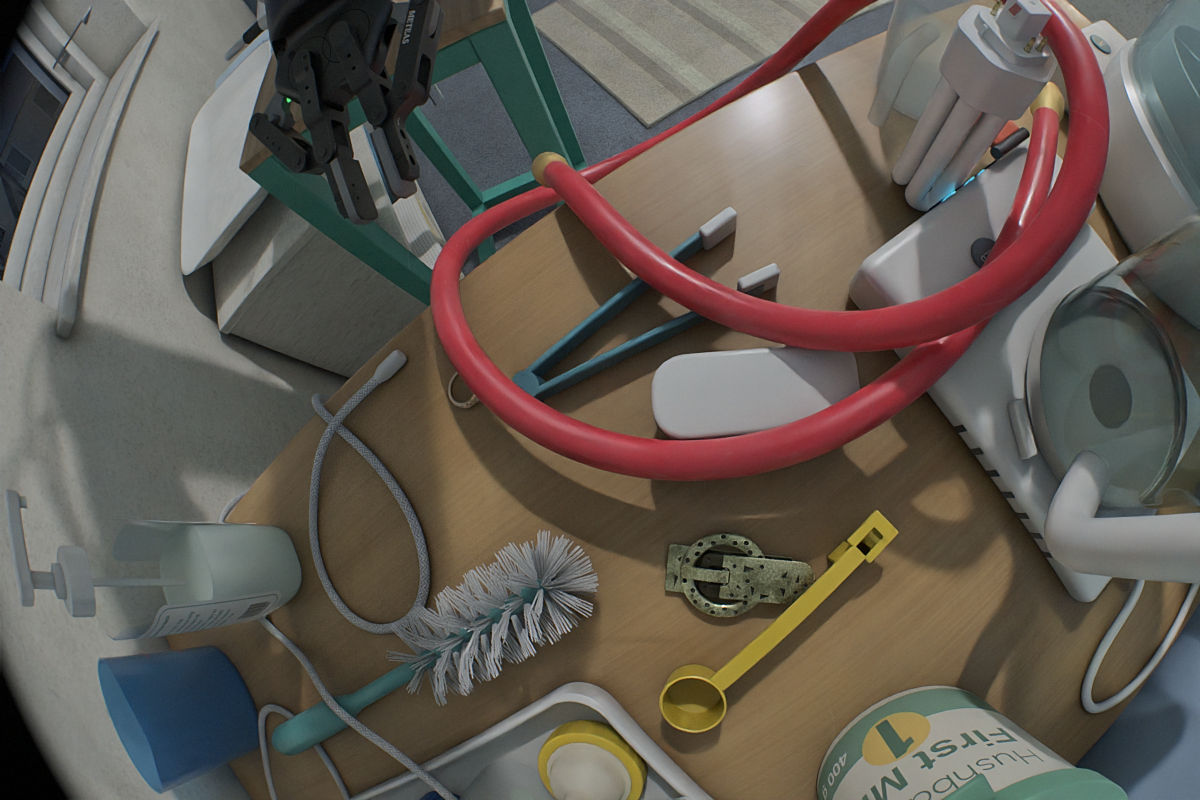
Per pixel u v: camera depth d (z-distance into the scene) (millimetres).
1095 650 215
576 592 208
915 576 226
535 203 332
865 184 275
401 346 245
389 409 237
